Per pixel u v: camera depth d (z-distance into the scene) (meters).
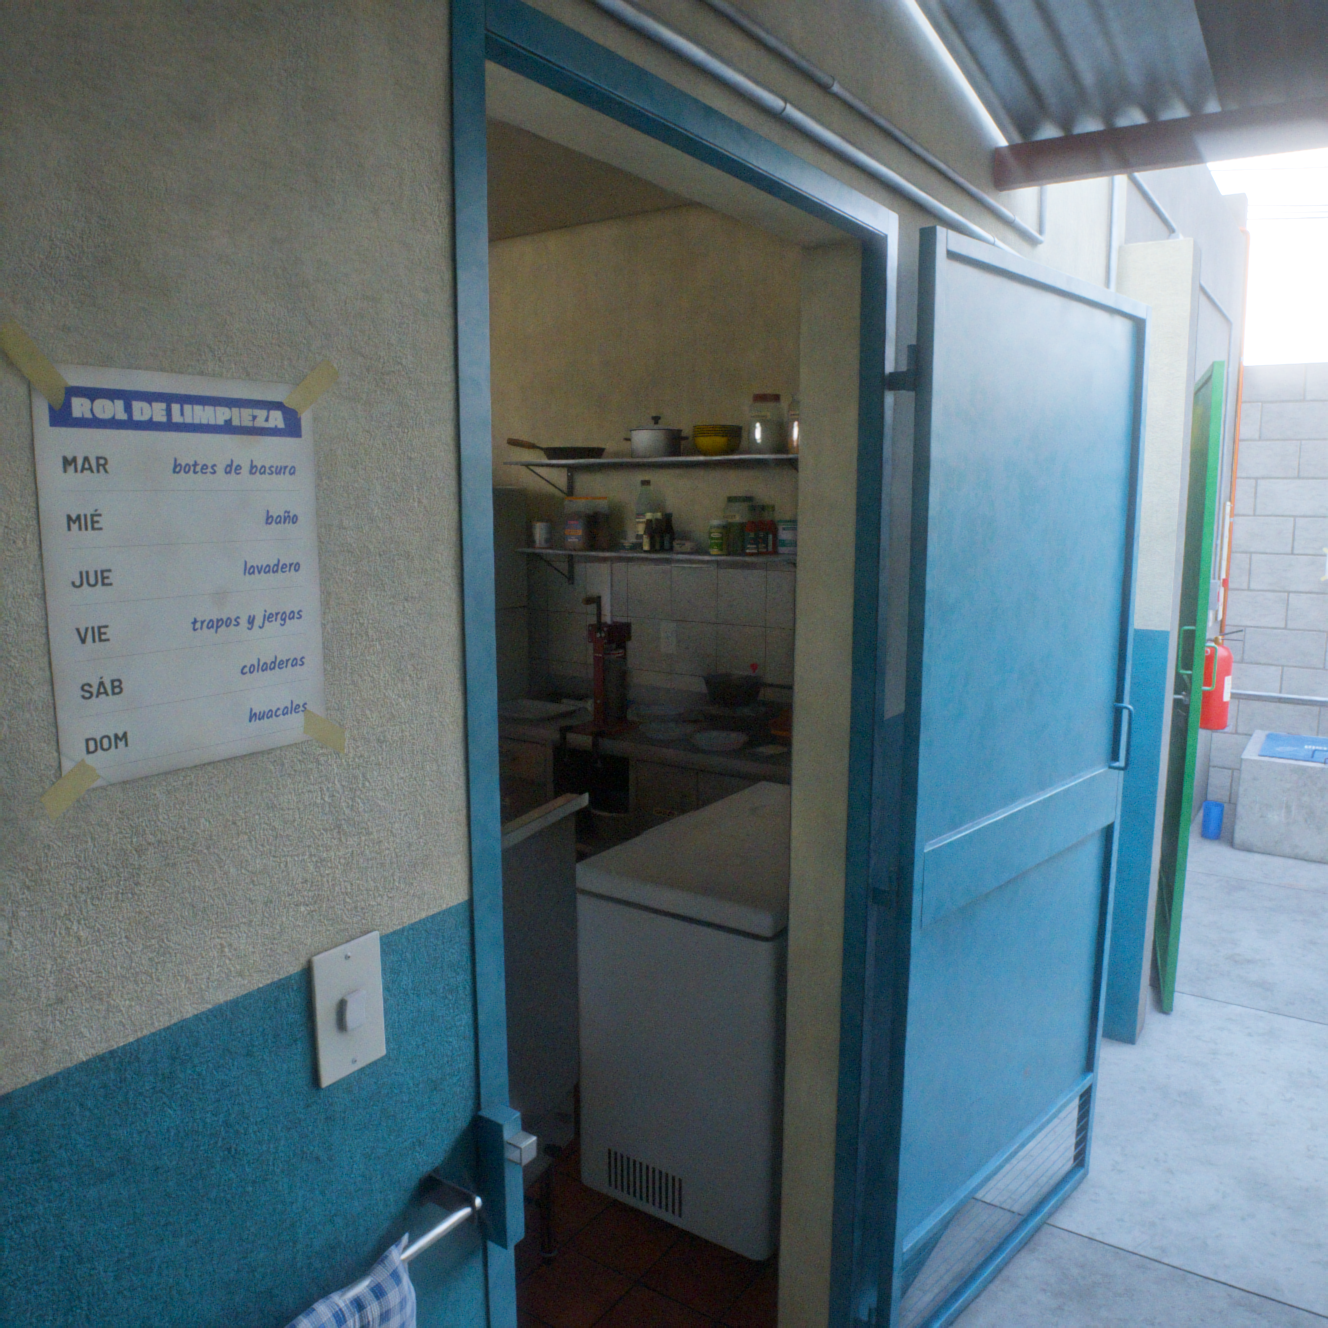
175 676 0.726
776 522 3.717
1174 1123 2.823
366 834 0.884
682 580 3.966
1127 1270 2.268
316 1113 0.863
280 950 0.821
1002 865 2.022
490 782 1.001
